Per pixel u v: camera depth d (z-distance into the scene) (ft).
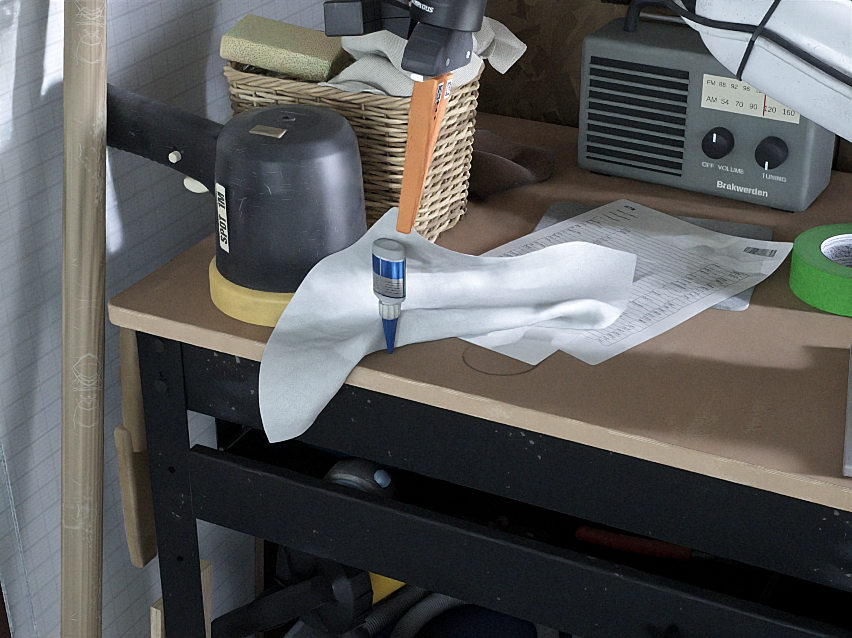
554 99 6.071
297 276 4.353
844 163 5.637
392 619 6.040
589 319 4.399
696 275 4.661
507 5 5.999
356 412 4.361
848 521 3.777
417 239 4.139
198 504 4.684
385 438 4.351
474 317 4.294
